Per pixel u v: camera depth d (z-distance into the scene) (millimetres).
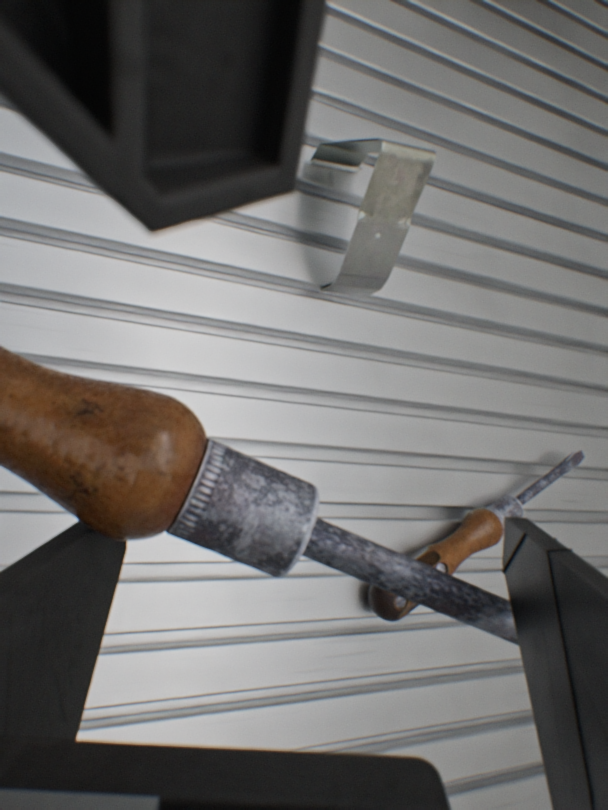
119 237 351
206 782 52
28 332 322
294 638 368
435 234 462
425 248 455
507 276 491
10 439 99
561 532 481
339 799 51
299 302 400
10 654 81
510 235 499
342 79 441
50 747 56
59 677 97
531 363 490
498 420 482
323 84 432
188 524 106
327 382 401
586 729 88
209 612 346
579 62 573
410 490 420
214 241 378
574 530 488
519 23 548
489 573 442
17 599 82
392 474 415
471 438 451
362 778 54
